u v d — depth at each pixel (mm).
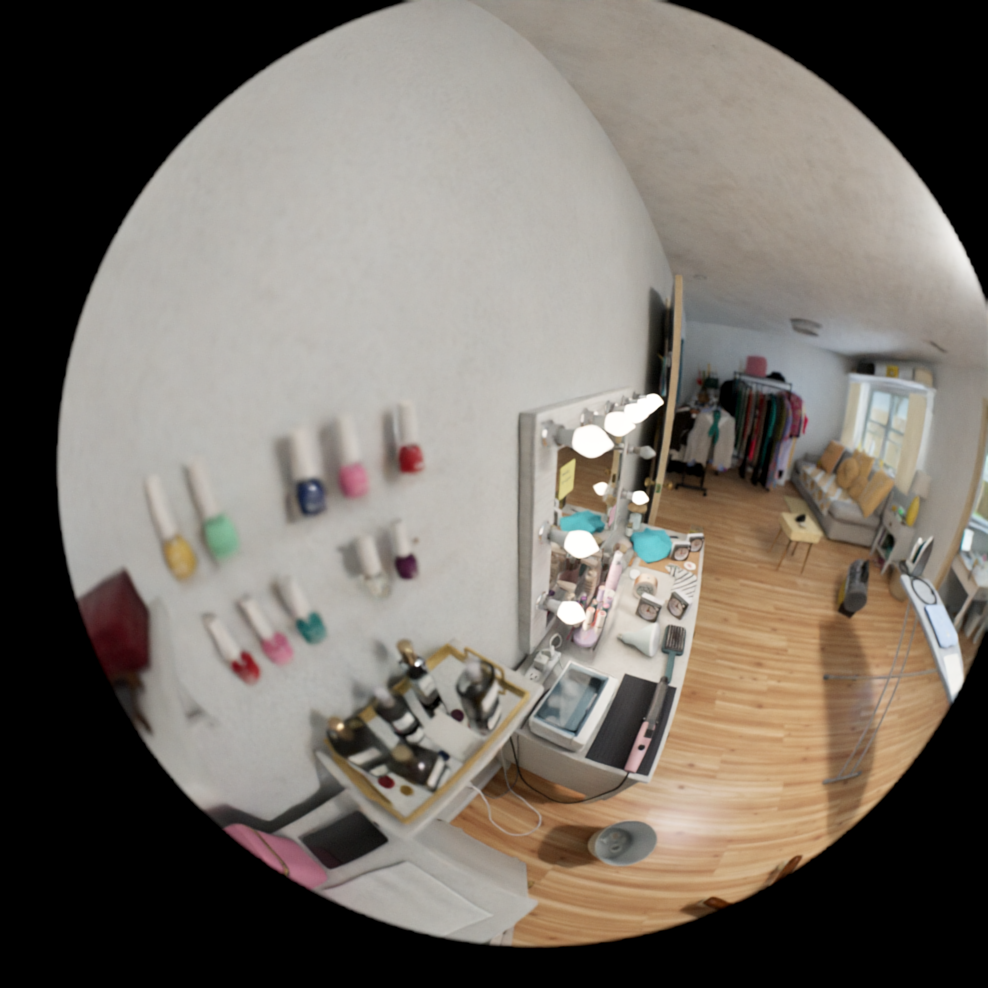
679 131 460
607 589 847
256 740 123
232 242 94
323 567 244
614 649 792
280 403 186
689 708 1092
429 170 221
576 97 376
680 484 3666
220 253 90
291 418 198
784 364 3690
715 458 3304
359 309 228
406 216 229
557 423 534
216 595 135
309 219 146
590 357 752
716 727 935
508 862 248
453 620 455
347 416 218
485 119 235
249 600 149
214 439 136
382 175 180
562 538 581
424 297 290
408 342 290
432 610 405
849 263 732
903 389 1592
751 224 931
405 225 233
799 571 1978
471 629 508
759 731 813
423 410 333
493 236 350
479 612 523
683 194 886
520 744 596
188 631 98
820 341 2852
